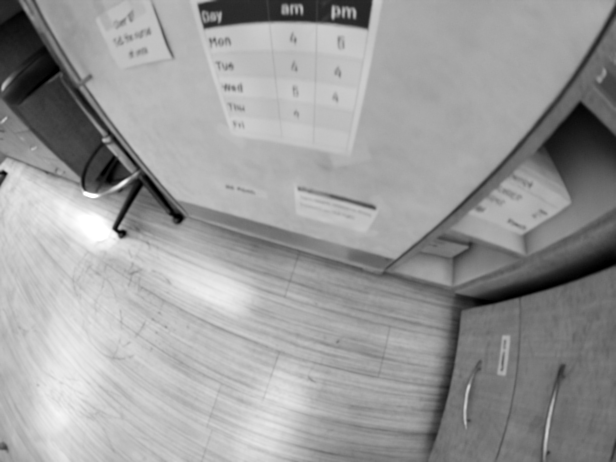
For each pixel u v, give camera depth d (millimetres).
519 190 205
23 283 587
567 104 73
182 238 685
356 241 401
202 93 191
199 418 432
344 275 616
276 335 545
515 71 79
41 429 282
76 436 323
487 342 344
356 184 258
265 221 451
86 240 694
